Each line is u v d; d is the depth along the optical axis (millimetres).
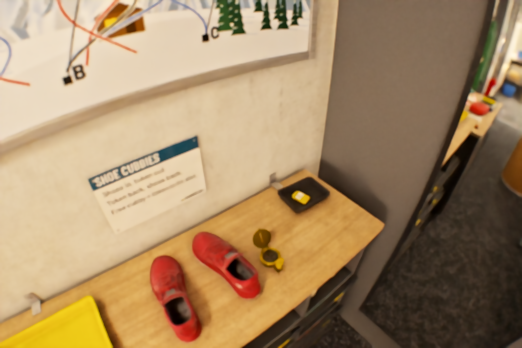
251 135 831
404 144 772
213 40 585
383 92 764
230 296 649
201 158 750
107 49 451
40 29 354
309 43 767
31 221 500
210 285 674
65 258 600
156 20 483
